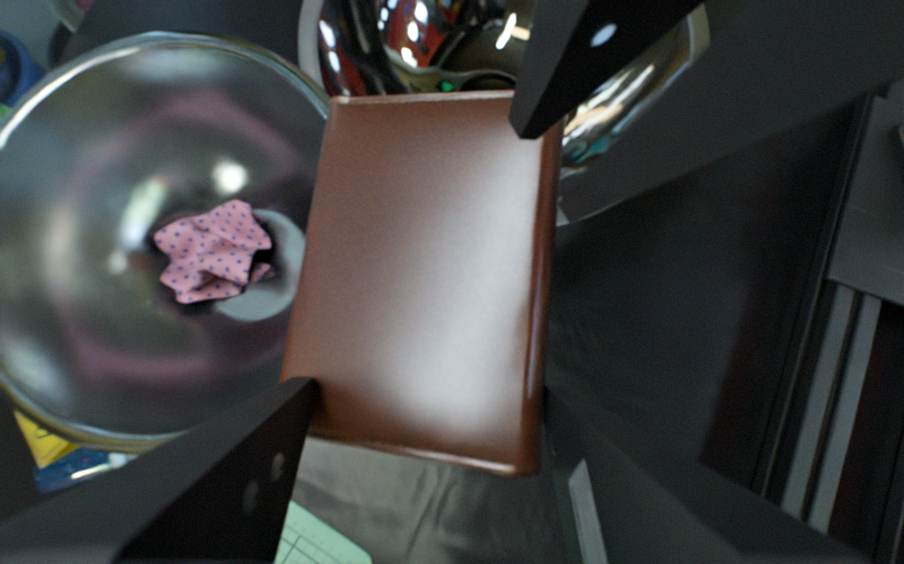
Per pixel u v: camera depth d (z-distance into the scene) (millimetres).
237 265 382
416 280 151
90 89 333
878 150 407
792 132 460
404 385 144
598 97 433
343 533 400
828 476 368
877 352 423
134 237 409
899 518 386
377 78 424
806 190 450
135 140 380
